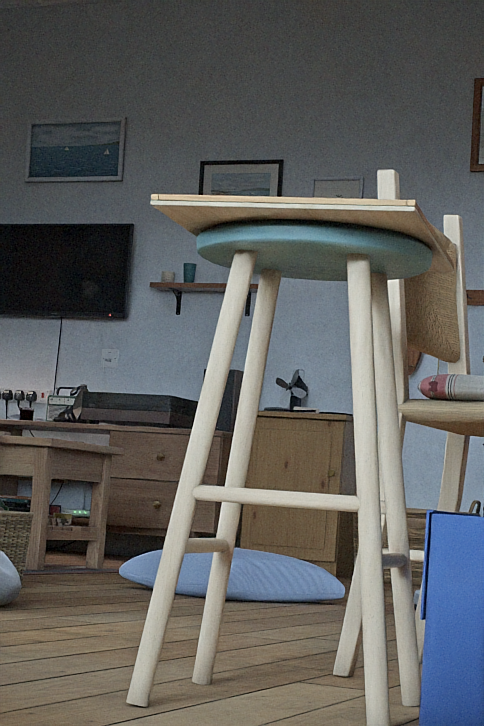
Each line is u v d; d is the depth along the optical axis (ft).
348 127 22.096
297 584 14.016
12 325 23.810
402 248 6.406
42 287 23.330
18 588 11.009
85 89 23.811
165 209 6.304
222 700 6.637
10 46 24.420
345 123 22.121
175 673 7.550
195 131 23.011
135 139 23.378
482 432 8.693
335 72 22.272
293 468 20.604
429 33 21.800
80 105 23.811
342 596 14.290
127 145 23.418
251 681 7.441
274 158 22.475
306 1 22.576
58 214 23.732
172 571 6.301
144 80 23.439
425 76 21.747
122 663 7.817
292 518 20.528
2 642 8.431
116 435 21.162
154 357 22.830
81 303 23.045
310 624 11.517
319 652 9.268
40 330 23.613
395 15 22.025
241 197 6.137
